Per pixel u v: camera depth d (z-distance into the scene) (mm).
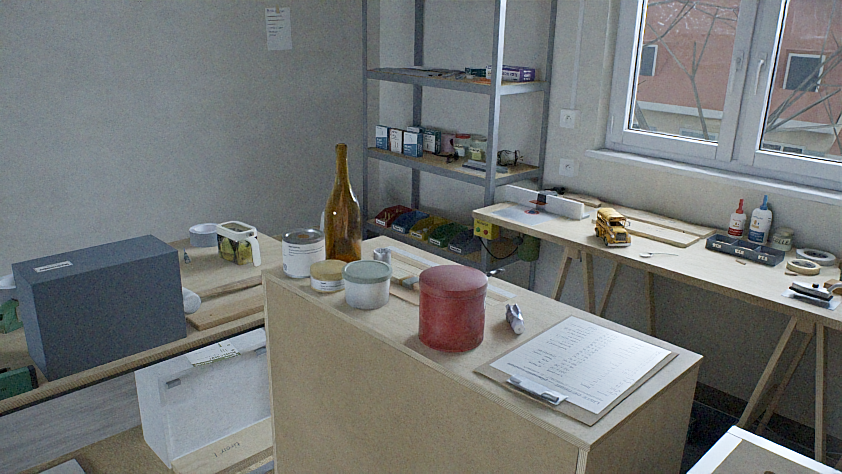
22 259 2787
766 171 2541
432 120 3680
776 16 2379
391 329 1265
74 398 2779
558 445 982
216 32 3144
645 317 2969
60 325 1341
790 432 2599
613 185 2945
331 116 3746
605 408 1020
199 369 2024
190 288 1828
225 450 2053
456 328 1167
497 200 3459
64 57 2707
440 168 3137
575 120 2974
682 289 2810
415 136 3297
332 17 3583
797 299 1973
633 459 1082
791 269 2202
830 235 2348
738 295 2040
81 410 2698
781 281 2113
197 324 1584
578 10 2885
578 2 2876
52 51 2670
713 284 2092
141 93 2967
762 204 2431
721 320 2713
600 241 2449
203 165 3270
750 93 2502
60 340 1348
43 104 2696
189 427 2050
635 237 2504
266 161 3520
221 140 3304
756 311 2599
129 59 2893
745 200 2540
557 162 3136
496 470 1094
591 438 951
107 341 1420
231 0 3156
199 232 2137
